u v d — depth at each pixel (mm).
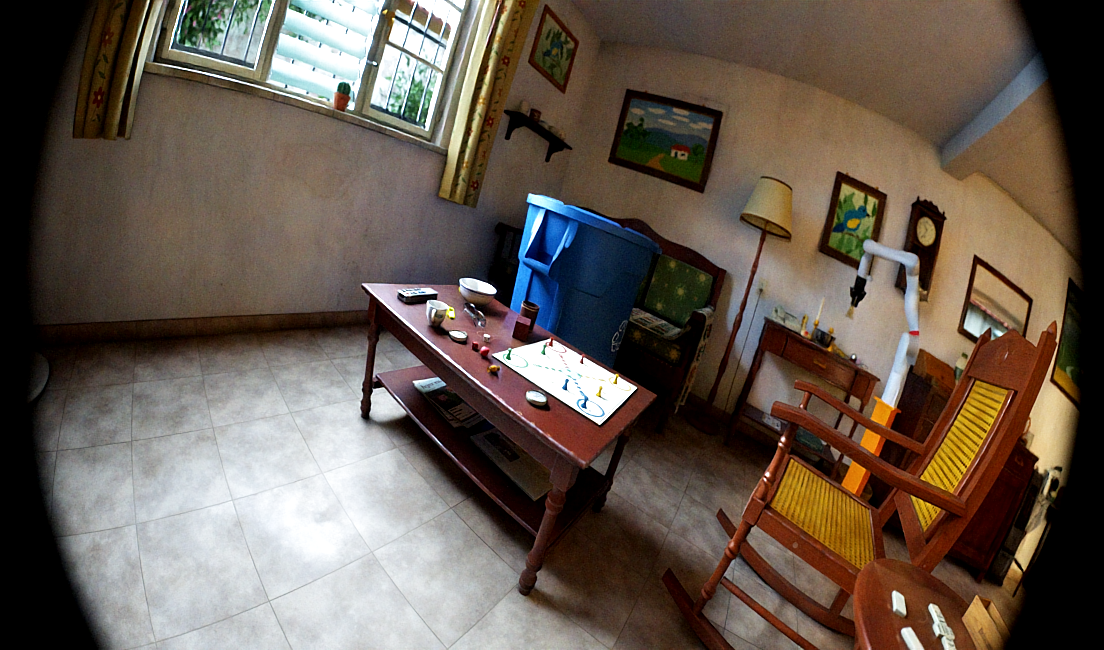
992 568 944
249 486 746
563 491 768
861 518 786
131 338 835
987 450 389
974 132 1052
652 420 2161
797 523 720
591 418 884
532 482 1055
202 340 1117
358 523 848
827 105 2004
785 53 1903
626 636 807
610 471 1230
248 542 614
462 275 2538
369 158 1666
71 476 315
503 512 1116
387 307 1067
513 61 1993
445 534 948
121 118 587
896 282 1785
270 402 1068
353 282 1816
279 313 1483
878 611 292
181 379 882
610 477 1233
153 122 740
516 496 987
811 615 917
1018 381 337
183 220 969
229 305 1245
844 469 1940
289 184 1353
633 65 2816
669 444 1938
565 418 853
